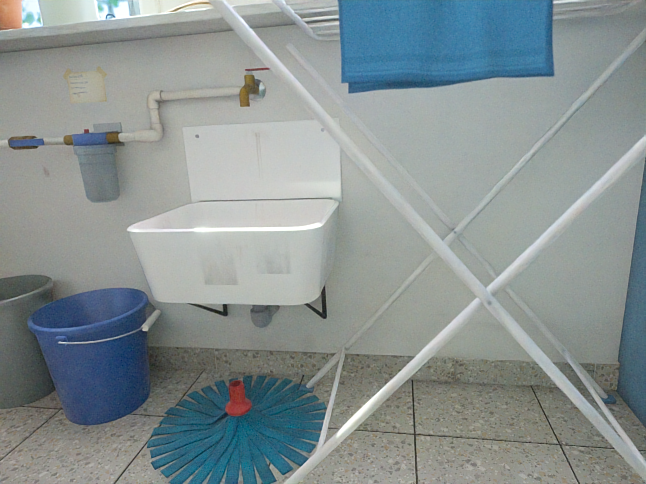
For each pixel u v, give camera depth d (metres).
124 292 1.223
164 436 1.024
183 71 1.084
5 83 1.174
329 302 1.180
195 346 1.290
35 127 1.193
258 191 1.122
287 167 1.093
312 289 0.856
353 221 1.110
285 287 0.841
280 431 1.010
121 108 1.136
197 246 0.839
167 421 1.071
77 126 1.171
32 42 1.053
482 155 1.016
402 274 1.124
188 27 0.987
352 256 1.134
